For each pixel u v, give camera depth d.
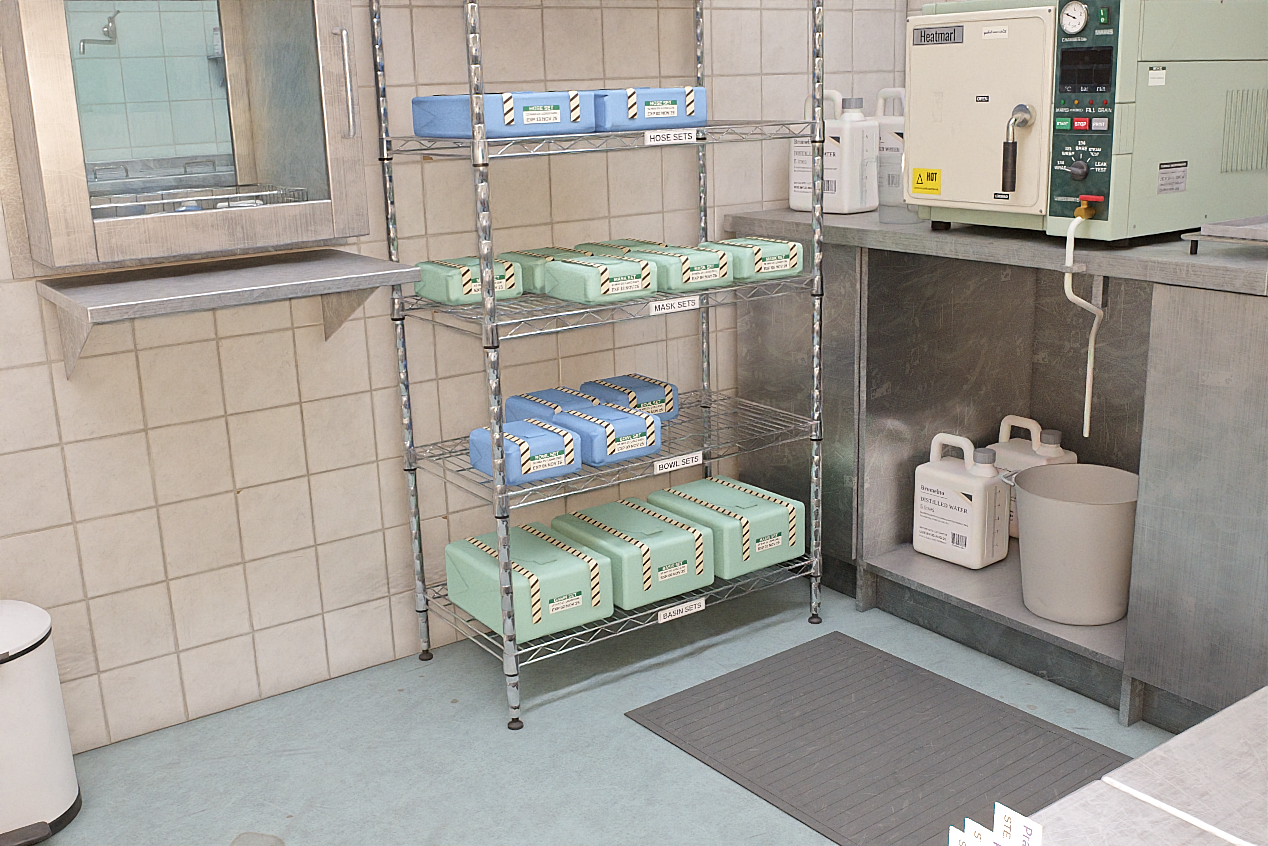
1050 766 2.258
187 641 2.503
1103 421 3.000
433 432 2.731
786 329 2.976
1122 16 2.109
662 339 3.041
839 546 2.957
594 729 2.459
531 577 2.456
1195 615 2.209
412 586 2.776
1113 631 2.505
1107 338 2.951
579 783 2.269
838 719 2.456
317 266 2.247
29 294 2.210
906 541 2.997
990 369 3.052
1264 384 2.031
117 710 2.448
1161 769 0.571
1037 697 2.522
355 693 2.637
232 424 2.470
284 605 2.609
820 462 2.807
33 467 2.271
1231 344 2.066
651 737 2.422
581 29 2.745
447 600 2.702
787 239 2.918
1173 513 2.211
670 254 2.537
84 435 2.312
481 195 2.199
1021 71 2.294
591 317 2.909
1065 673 2.549
